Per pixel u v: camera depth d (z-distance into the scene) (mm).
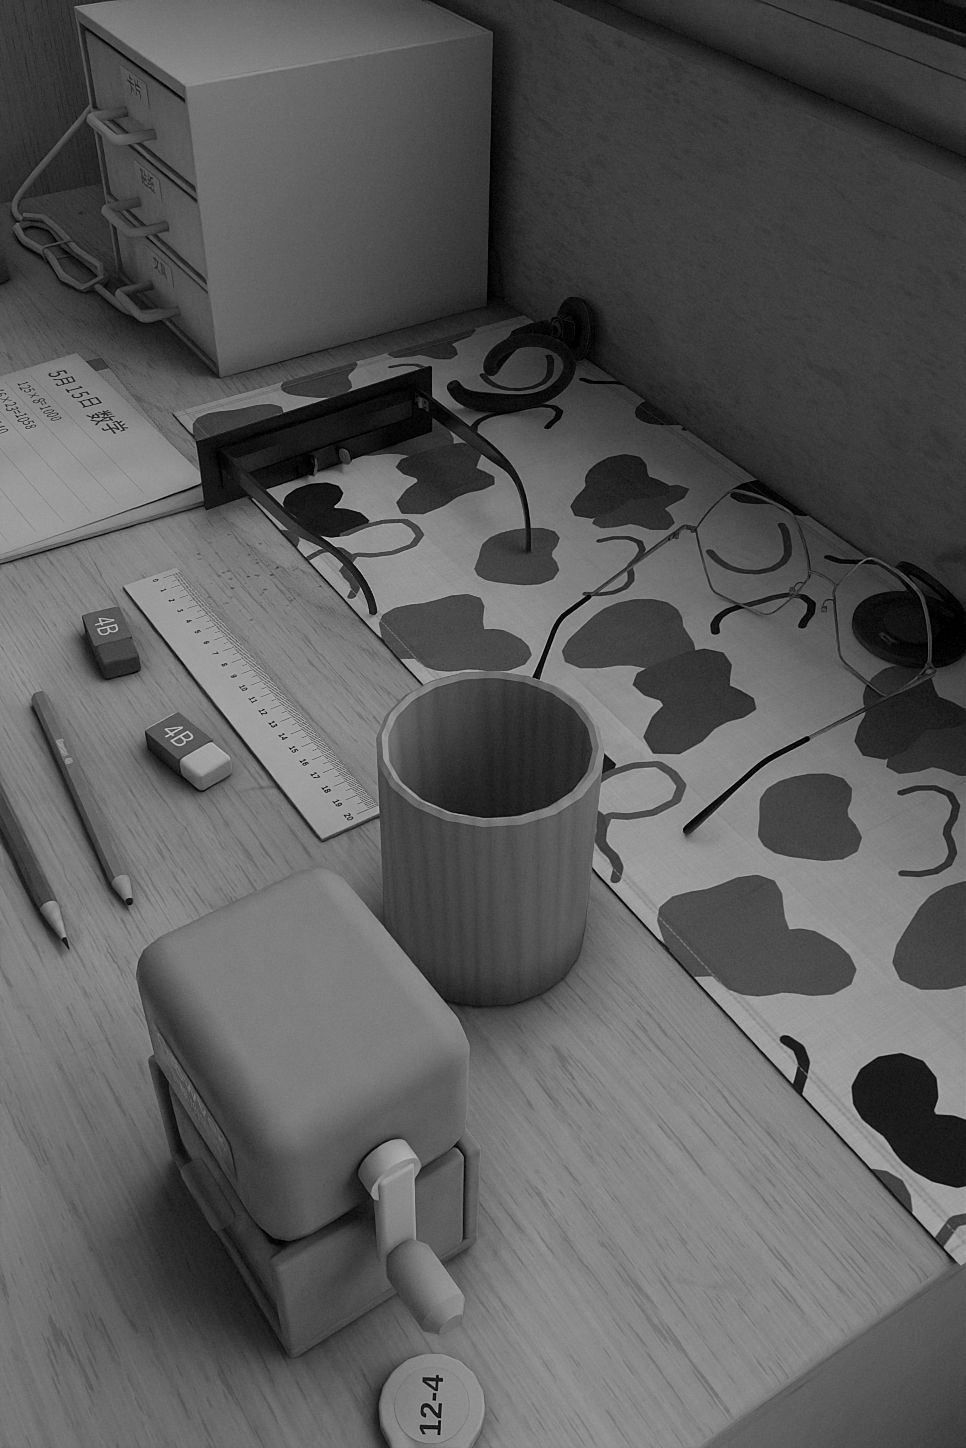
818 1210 470
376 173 855
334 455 796
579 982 538
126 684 662
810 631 700
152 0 876
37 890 558
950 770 628
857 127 666
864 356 703
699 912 564
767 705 658
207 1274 450
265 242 841
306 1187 370
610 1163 482
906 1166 482
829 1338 438
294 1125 359
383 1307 443
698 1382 427
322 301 887
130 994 530
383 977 392
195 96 767
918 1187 476
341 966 395
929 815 607
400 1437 408
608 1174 479
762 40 718
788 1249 460
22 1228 460
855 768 628
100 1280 447
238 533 755
